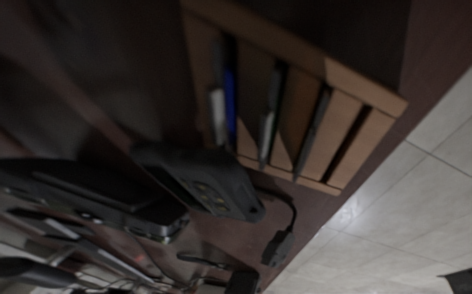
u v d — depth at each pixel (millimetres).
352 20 79
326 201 185
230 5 65
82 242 312
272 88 75
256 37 72
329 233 1225
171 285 679
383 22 78
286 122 100
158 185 186
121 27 87
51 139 148
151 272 531
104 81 108
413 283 2035
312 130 84
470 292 1481
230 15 67
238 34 72
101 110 123
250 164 127
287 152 117
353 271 1859
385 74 93
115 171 174
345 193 172
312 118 108
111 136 140
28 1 82
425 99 101
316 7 76
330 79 81
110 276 656
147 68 100
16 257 247
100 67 102
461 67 89
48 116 130
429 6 74
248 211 125
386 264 1616
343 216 1041
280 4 76
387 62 89
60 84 111
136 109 120
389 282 2083
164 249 351
